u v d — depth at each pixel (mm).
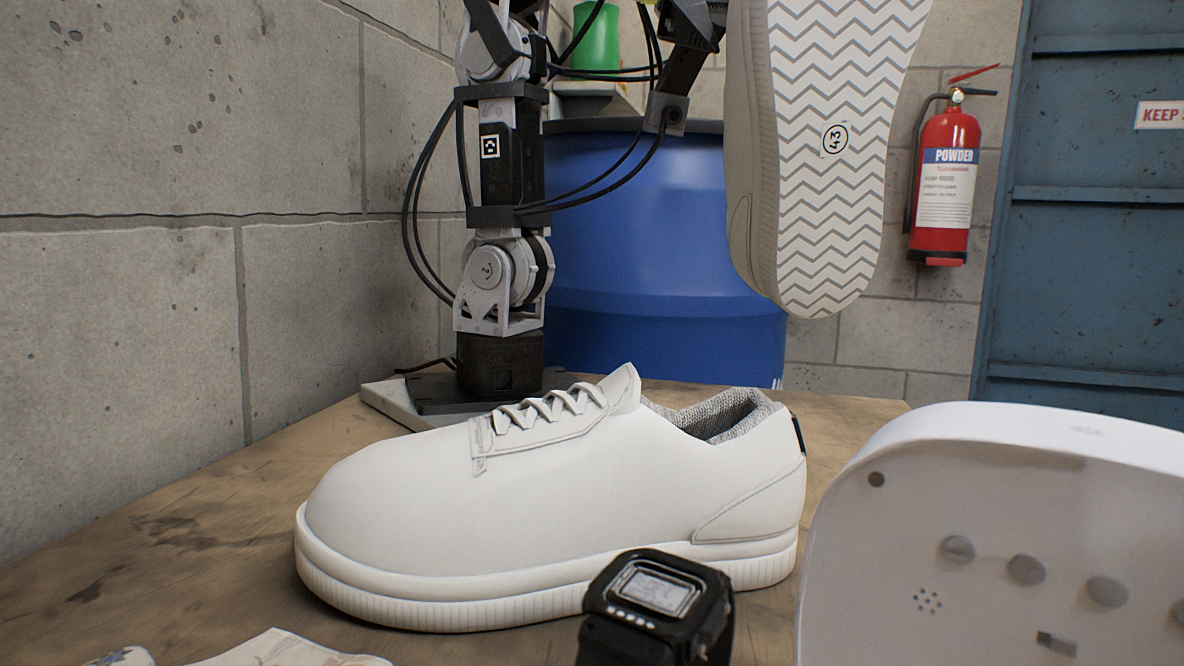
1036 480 200
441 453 369
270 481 525
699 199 979
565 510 357
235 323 581
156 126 488
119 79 457
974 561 212
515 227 652
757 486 385
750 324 1037
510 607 350
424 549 343
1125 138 1912
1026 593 206
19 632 340
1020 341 2048
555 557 359
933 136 1786
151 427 502
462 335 694
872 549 230
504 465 356
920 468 218
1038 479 200
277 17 606
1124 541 191
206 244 542
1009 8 1834
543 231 703
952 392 2016
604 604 206
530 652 336
